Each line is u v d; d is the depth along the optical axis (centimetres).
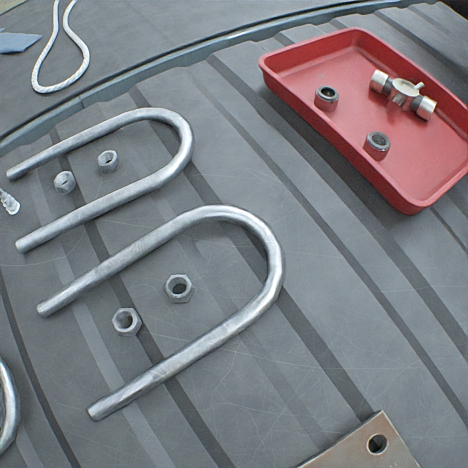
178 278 28.7
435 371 26.0
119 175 34.8
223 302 29.2
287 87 35.6
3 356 26.9
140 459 22.9
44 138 38.7
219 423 24.5
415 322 28.4
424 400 24.5
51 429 24.2
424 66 44.1
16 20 55.6
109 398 24.0
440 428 23.2
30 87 42.9
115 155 34.5
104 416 23.7
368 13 56.6
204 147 36.2
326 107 37.4
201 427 24.5
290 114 38.4
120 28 48.7
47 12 55.2
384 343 27.0
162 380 25.1
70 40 48.2
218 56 43.7
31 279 29.7
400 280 30.2
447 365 26.4
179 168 33.8
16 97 42.1
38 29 51.8
